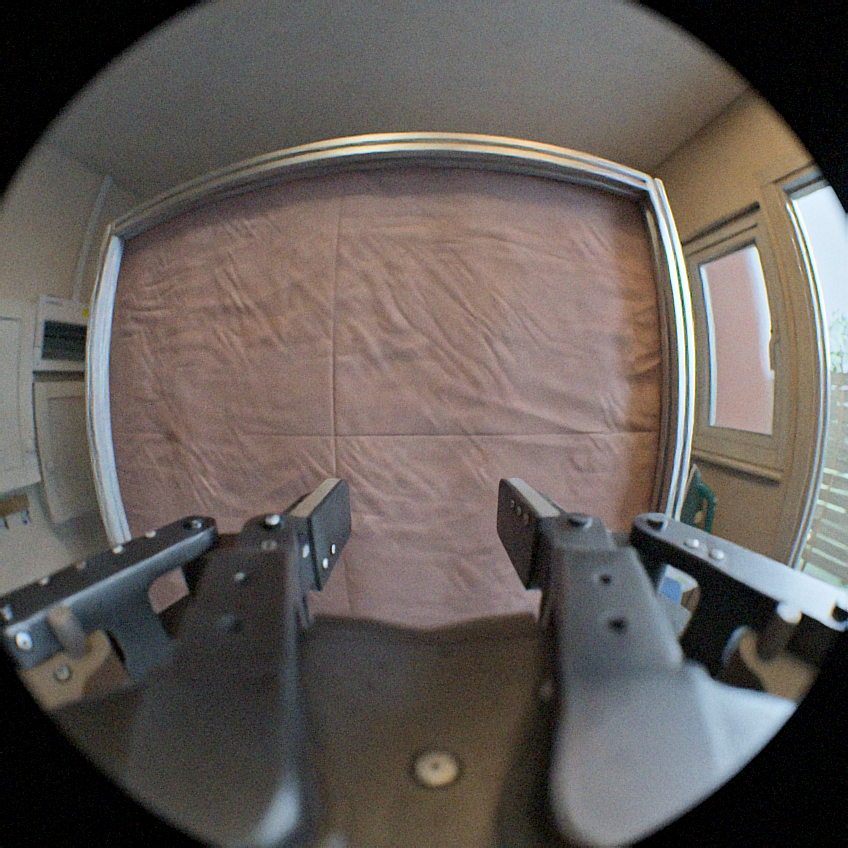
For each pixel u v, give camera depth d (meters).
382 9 0.262
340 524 0.092
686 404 0.341
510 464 0.390
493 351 0.376
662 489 0.374
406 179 0.354
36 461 0.415
